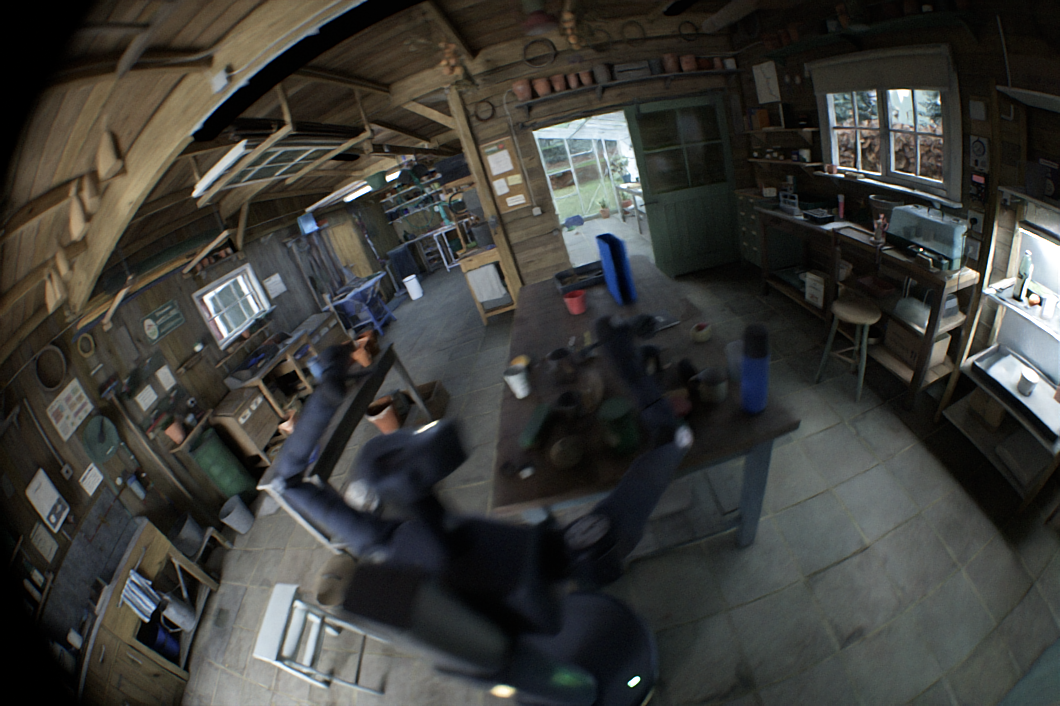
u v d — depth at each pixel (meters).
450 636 0.364
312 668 0.820
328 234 4.687
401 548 0.536
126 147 0.495
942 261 1.164
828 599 1.021
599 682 0.841
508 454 1.071
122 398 1.248
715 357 1.217
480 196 3.186
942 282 1.126
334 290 4.954
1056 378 0.744
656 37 2.561
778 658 0.912
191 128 0.678
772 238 2.935
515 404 1.283
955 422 1.272
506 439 1.132
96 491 0.773
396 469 0.417
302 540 1.871
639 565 1.419
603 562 0.507
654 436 0.786
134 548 0.845
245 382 2.629
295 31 0.645
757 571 1.236
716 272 3.814
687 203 3.507
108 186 0.548
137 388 1.442
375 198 6.878
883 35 1.075
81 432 0.741
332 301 4.247
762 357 0.832
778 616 1.048
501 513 0.915
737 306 3.071
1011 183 0.779
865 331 1.584
